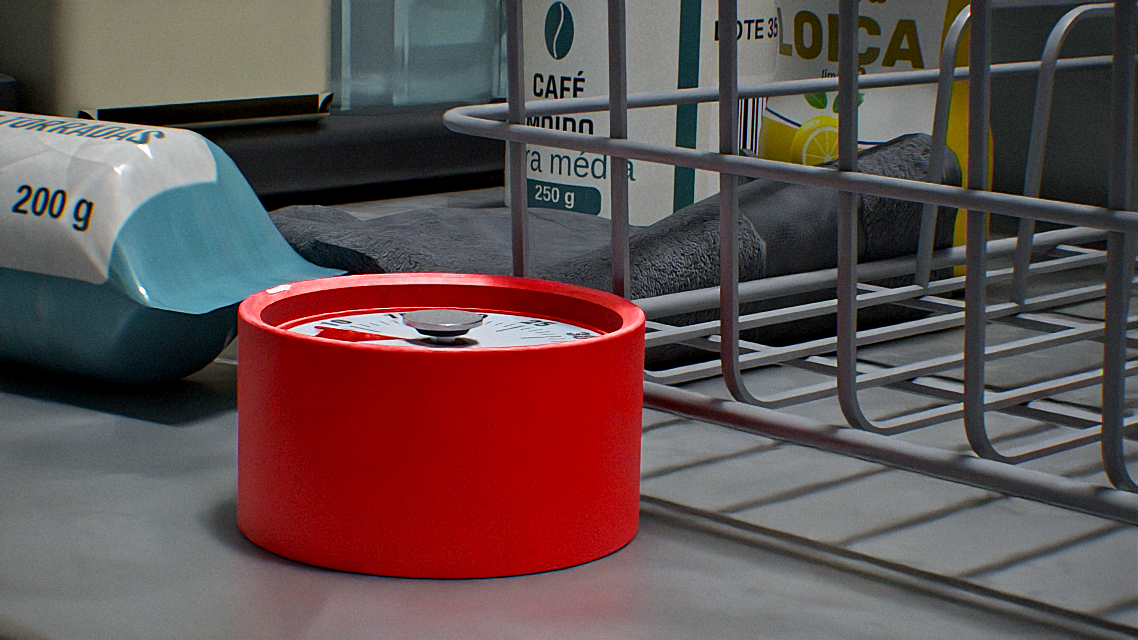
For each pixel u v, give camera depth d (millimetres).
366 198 940
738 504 525
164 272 588
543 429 466
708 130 846
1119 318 441
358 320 520
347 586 460
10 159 606
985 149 456
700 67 841
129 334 589
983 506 529
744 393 512
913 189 465
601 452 478
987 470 464
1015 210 450
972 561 488
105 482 527
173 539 487
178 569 467
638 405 491
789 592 464
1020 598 465
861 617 451
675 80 839
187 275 593
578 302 521
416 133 942
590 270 619
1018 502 533
